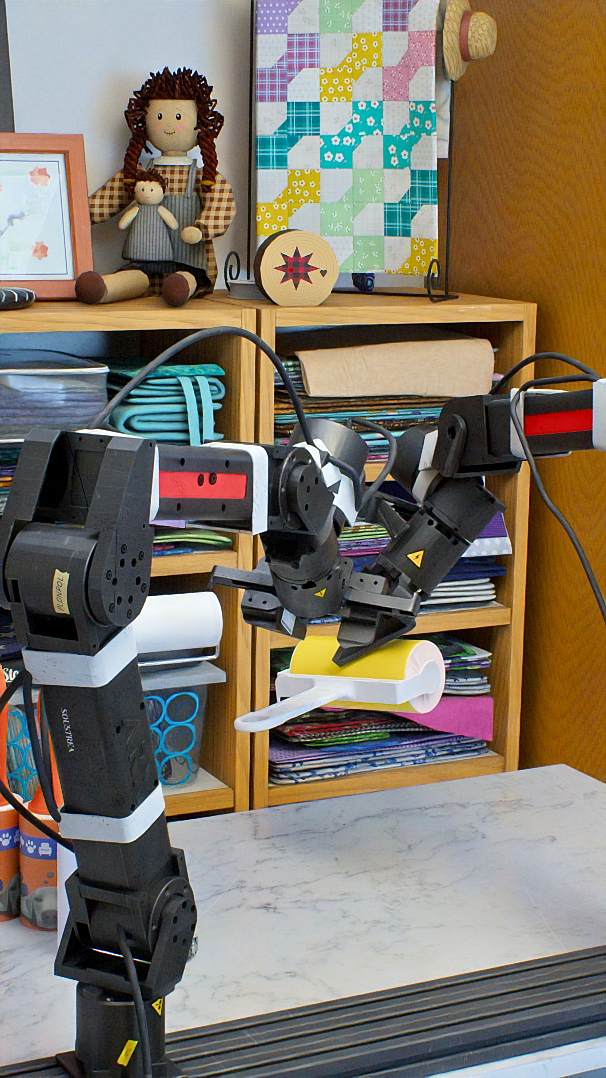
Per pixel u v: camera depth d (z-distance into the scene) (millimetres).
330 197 2594
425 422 2539
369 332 2679
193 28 2649
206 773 2546
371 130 2561
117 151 2632
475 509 1773
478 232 2716
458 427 1737
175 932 1344
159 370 2373
